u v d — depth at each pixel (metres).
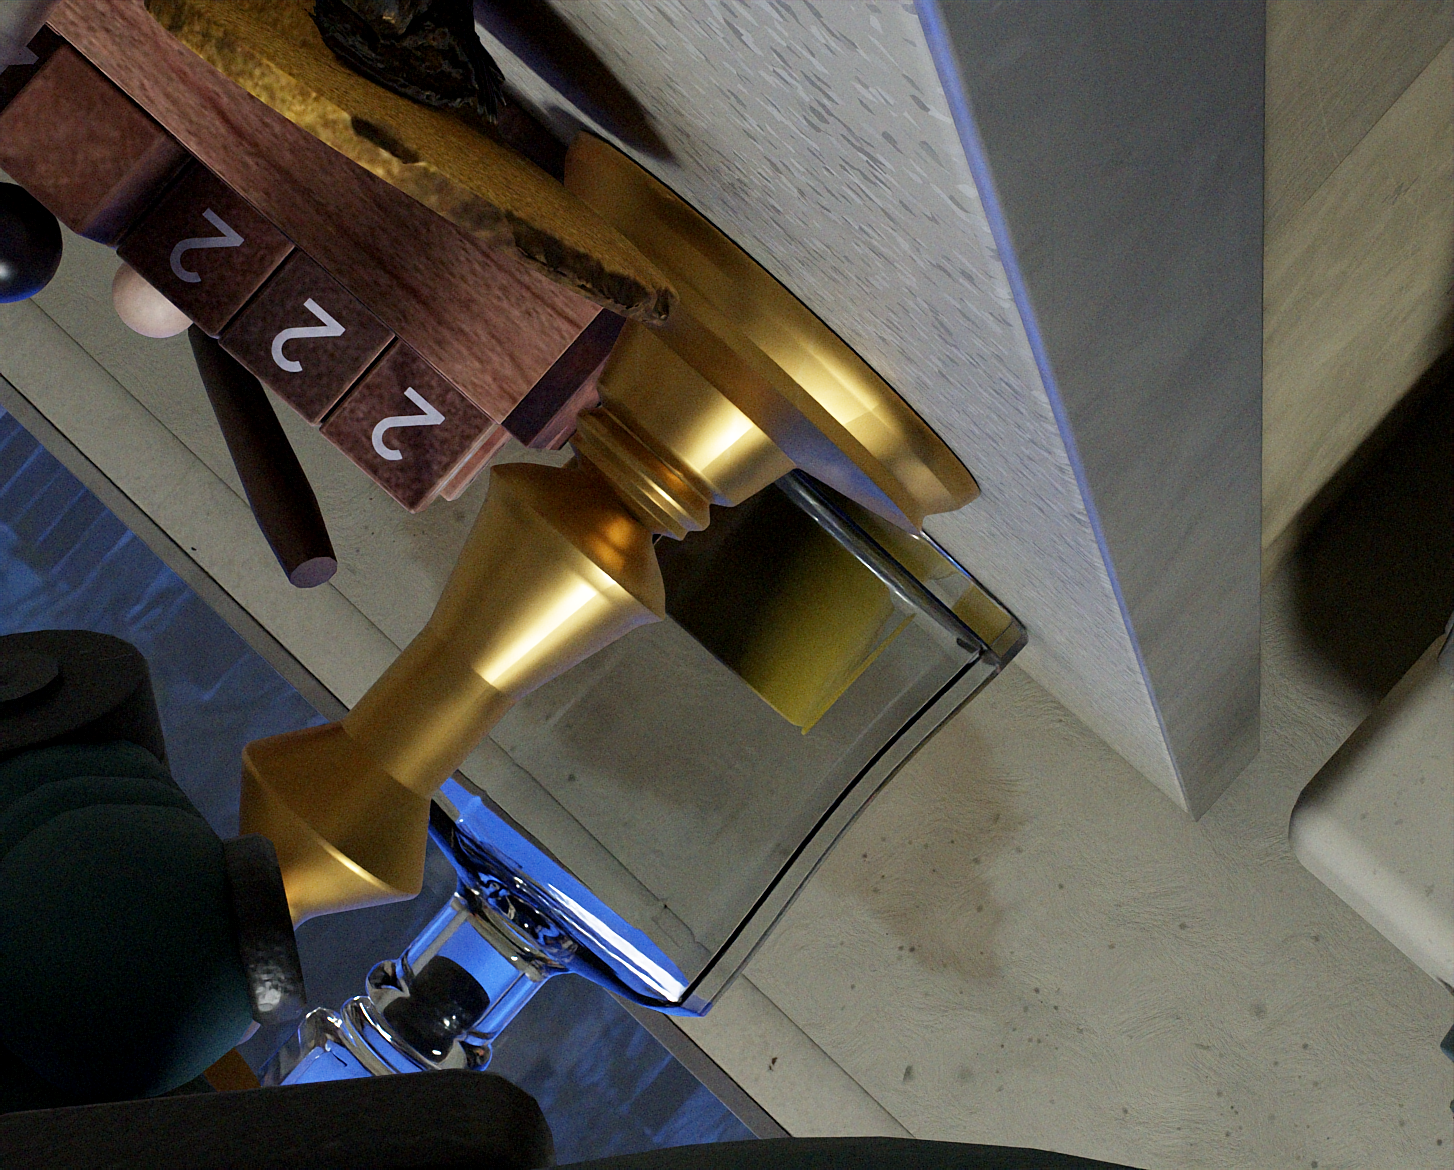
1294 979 0.811
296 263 0.484
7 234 0.454
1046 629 0.573
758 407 0.385
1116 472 0.304
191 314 0.484
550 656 0.402
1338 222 0.494
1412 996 0.804
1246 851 0.820
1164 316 0.266
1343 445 0.734
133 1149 0.055
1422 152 0.512
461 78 0.309
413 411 0.488
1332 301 0.551
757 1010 0.849
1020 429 0.301
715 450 0.396
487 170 0.290
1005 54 0.171
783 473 0.409
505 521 0.398
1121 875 0.826
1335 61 0.324
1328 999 0.808
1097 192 0.213
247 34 0.273
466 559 0.403
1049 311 0.227
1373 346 0.644
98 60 0.445
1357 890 0.697
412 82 0.295
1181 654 0.479
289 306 0.485
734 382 0.382
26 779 0.103
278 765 0.398
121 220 0.472
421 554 0.887
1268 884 0.817
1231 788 0.824
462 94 0.307
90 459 0.925
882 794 0.844
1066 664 0.628
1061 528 0.361
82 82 0.452
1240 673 0.593
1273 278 0.482
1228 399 0.329
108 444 0.924
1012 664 0.843
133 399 0.925
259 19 0.284
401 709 0.401
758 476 0.403
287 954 0.099
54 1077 0.098
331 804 0.395
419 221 0.451
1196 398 0.311
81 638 0.114
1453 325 0.740
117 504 0.919
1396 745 0.693
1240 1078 0.809
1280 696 0.826
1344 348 0.609
